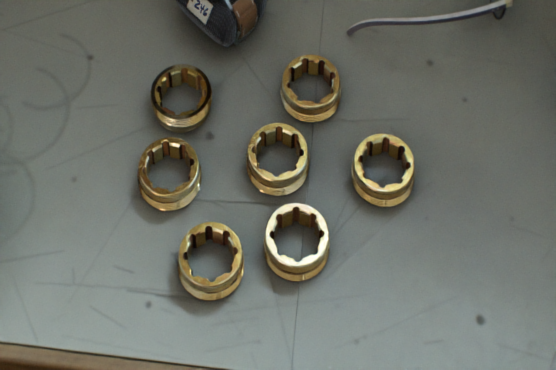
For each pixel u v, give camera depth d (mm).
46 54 913
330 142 867
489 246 818
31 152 862
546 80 899
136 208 836
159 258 813
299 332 782
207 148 864
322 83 897
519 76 901
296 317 788
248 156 842
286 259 795
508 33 924
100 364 769
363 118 879
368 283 802
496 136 870
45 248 817
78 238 822
